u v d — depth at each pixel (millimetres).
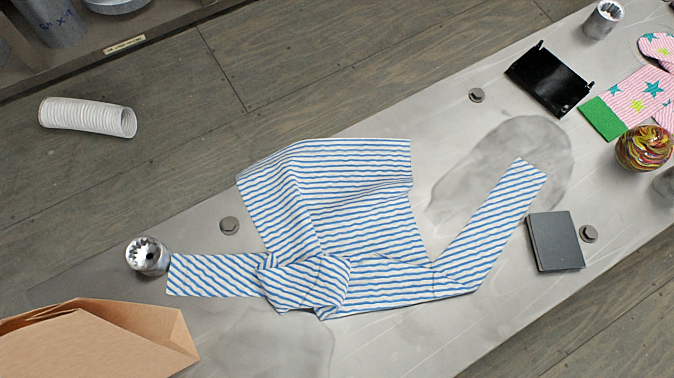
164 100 1660
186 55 1736
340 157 646
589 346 1412
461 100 694
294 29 1805
